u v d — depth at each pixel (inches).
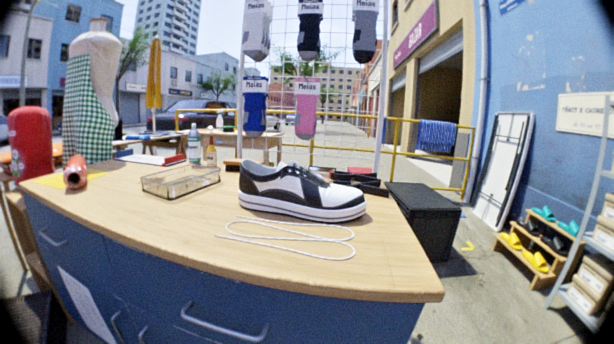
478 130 92.08
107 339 18.52
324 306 10.67
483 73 86.11
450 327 32.17
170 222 14.91
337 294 10.19
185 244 12.50
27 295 17.85
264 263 11.65
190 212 16.95
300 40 28.92
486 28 80.59
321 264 11.88
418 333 32.09
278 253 12.71
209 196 20.79
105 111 32.44
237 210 18.24
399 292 9.67
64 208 13.65
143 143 82.98
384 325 10.39
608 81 25.71
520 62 62.51
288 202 17.57
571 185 40.49
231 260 11.60
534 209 50.77
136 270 12.94
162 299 13.06
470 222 77.38
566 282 33.90
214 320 12.44
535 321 27.33
